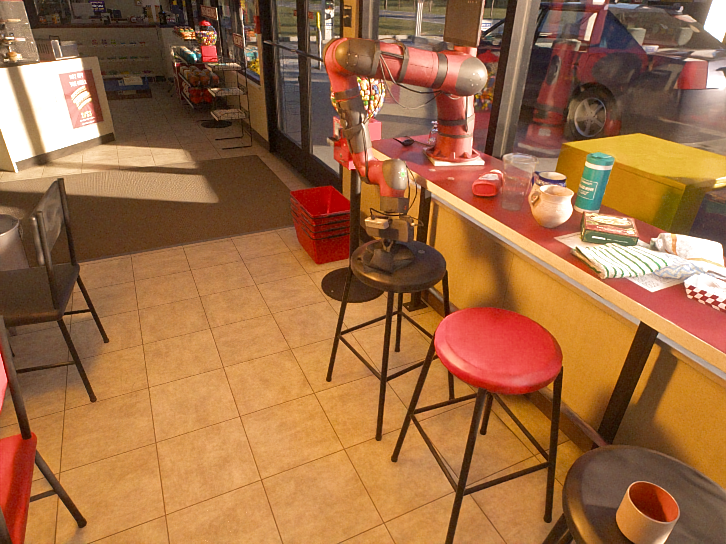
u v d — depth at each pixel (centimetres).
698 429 138.9
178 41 762.8
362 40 141.4
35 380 208.2
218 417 192.4
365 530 153.3
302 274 290.7
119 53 826.3
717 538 85.4
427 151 190.2
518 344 131.7
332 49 146.6
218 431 186.3
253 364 220.0
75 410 194.0
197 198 390.4
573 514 90.1
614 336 158.9
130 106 687.4
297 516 156.9
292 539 150.3
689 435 141.8
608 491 93.1
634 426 158.7
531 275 188.5
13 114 425.1
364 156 170.7
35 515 155.3
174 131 573.1
